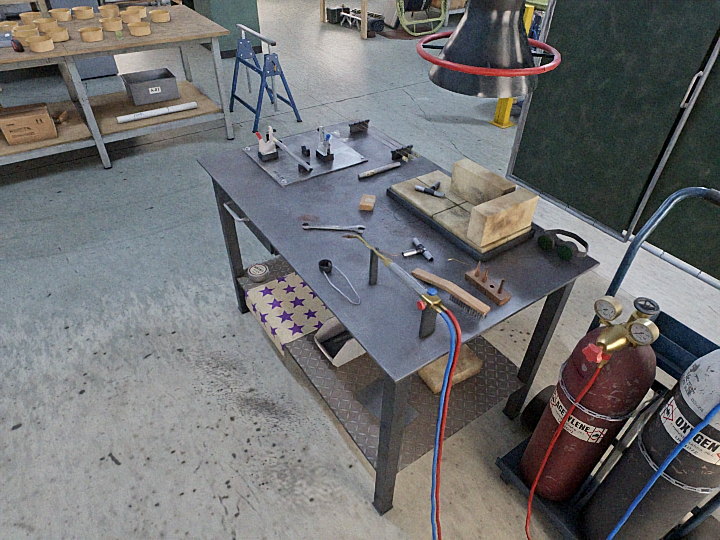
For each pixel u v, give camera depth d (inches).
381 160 77.23
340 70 219.00
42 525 64.54
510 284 54.32
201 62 222.51
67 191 131.00
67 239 114.15
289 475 70.85
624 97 93.99
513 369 75.24
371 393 70.91
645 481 49.36
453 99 194.07
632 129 94.96
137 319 94.52
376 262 51.81
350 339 72.63
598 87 97.63
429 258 56.62
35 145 129.77
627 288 105.89
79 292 100.06
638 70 90.02
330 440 75.42
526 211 58.13
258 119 161.94
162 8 157.45
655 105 89.72
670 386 85.41
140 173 139.85
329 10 283.11
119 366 85.48
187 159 147.43
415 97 194.65
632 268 111.48
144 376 83.95
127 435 75.13
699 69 83.13
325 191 69.17
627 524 53.84
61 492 68.01
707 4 77.67
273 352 88.96
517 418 79.45
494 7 46.05
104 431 75.55
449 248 59.30
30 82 195.84
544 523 66.54
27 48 119.05
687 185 91.77
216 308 97.50
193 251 111.89
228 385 82.96
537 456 62.98
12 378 82.86
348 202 67.01
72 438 74.48
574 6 95.47
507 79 48.12
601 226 108.45
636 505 49.21
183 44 134.76
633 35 88.85
